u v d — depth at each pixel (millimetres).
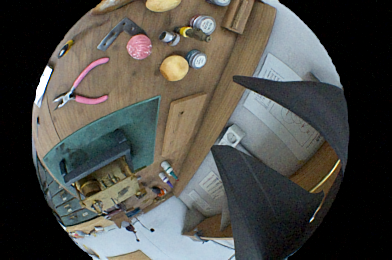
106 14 71
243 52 323
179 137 495
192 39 234
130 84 224
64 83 105
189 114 428
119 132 266
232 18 205
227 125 523
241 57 337
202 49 276
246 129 465
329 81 129
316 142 257
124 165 247
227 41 302
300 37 144
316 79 188
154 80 259
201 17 169
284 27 172
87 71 129
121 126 278
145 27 150
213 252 889
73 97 135
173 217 1115
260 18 203
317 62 145
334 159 110
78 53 94
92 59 127
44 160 101
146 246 815
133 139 342
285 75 277
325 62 97
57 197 390
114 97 216
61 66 75
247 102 415
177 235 989
